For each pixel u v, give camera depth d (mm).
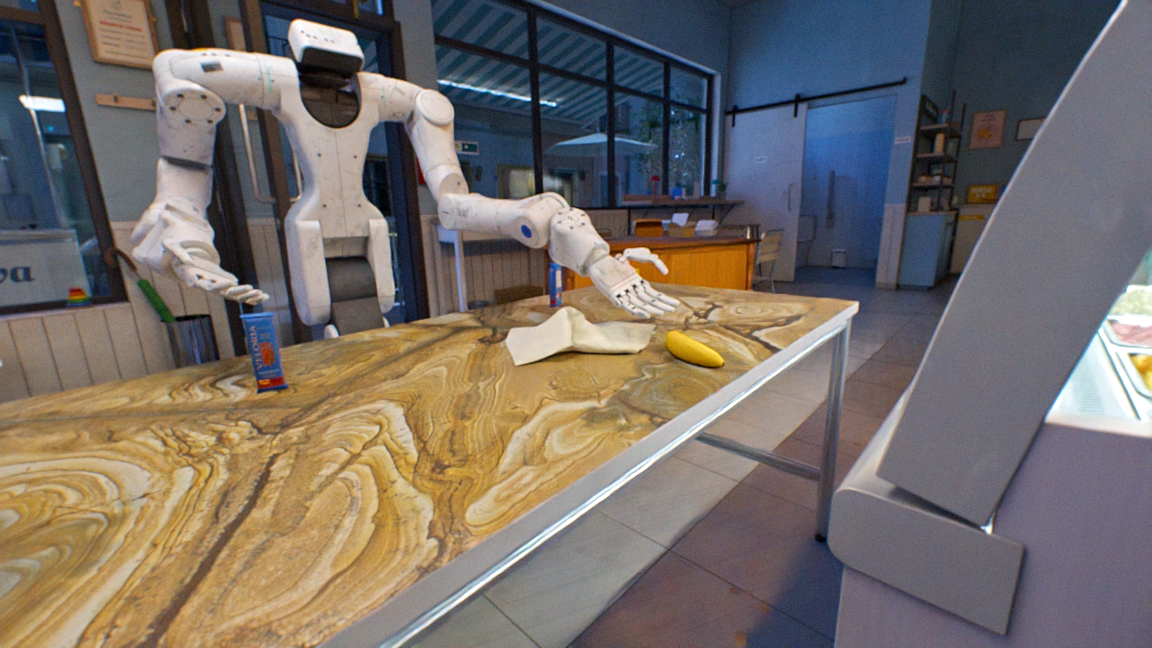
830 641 1038
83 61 2070
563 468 451
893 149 5044
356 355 839
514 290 3923
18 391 2060
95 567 336
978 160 6035
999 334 304
